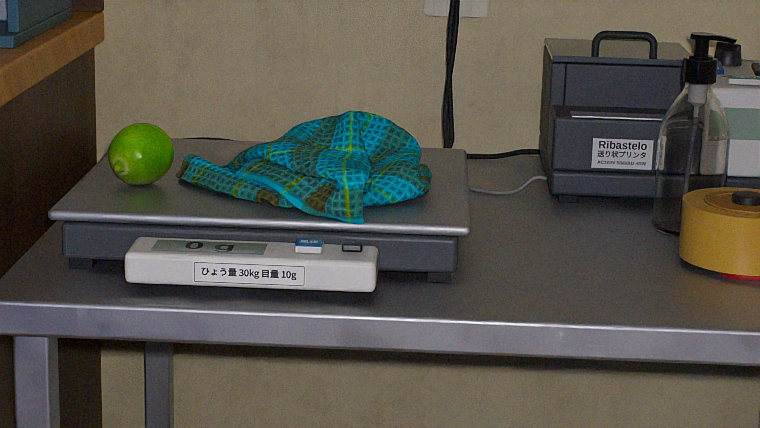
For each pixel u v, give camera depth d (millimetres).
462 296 1216
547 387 1810
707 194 1334
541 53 1707
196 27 1715
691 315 1186
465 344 1166
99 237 1244
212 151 1465
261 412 1833
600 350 1163
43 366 1206
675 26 1694
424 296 1213
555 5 1693
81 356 1708
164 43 1721
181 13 1712
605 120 1492
